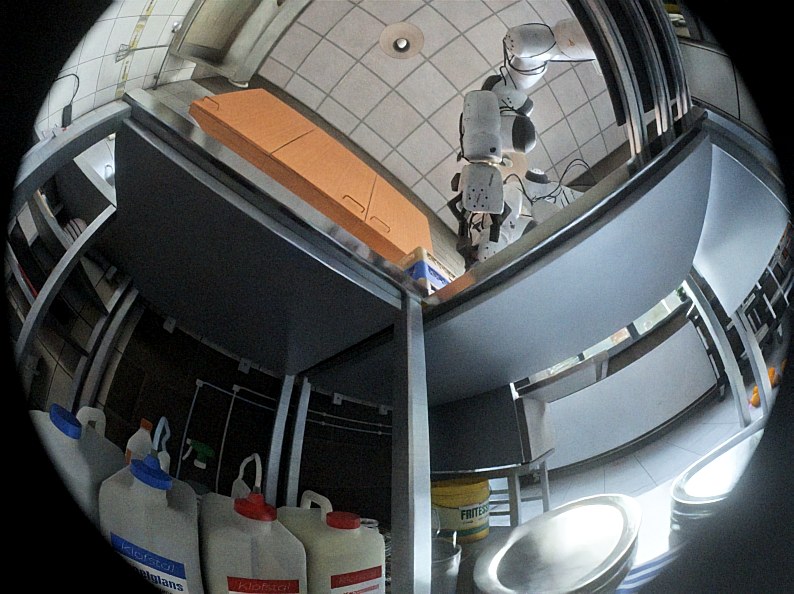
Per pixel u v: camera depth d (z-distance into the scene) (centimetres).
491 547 22.2
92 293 18.9
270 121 97.0
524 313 41.5
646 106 15.2
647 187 19.9
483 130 38.2
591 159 255.6
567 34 18.6
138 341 37.1
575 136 235.4
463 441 82.1
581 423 134.2
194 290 37.5
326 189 104.3
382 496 68.6
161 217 23.6
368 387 74.4
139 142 13.6
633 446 85.4
